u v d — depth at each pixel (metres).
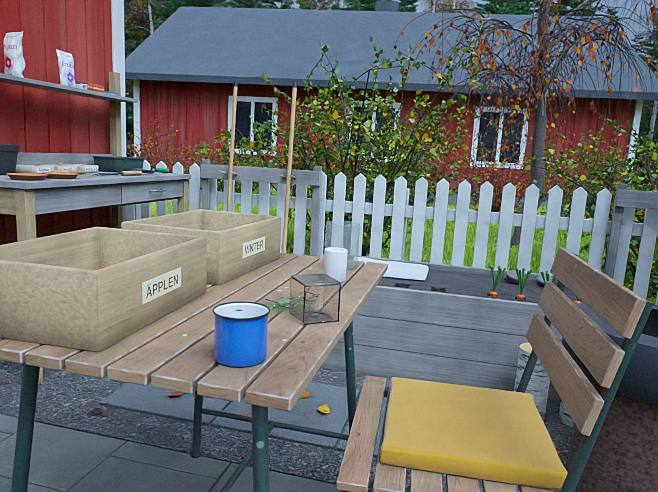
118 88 3.323
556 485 0.983
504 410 1.214
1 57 2.576
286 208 3.180
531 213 2.944
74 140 3.111
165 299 0.991
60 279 0.799
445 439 1.074
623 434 1.515
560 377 1.046
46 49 2.844
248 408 2.110
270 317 1.023
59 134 3.010
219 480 1.664
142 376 0.743
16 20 2.656
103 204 2.568
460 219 3.048
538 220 2.958
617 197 2.757
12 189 2.108
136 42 31.206
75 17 3.045
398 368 2.477
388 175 4.445
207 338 0.890
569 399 0.971
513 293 2.590
